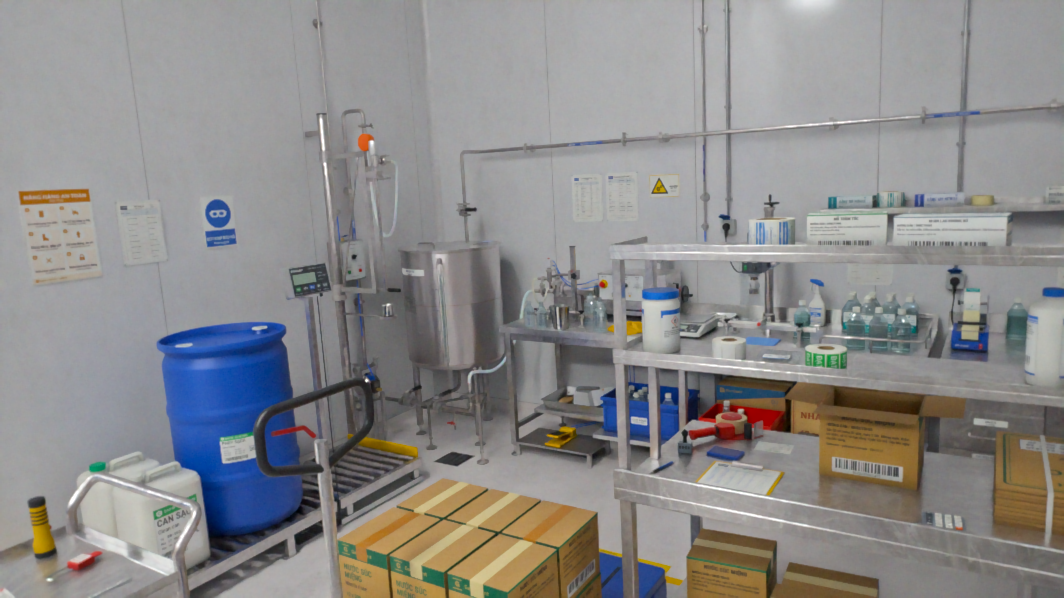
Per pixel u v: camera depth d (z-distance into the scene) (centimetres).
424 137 550.3
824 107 408.7
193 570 316.9
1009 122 364.9
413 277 480.4
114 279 360.8
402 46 525.9
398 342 535.9
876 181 401.1
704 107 444.2
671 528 366.2
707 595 256.4
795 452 248.5
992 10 360.9
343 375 471.7
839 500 211.4
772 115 424.1
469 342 481.6
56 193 336.5
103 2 350.7
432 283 473.9
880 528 187.7
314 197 464.1
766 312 419.7
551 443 461.1
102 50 351.2
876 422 217.9
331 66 471.2
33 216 328.9
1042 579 170.2
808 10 404.7
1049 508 185.7
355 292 455.3
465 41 527.6
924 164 387.5
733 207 445.1
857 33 393.9
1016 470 199.7
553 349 531.9
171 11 379.4
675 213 465.3
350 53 484.4
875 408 238.4
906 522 184.3
